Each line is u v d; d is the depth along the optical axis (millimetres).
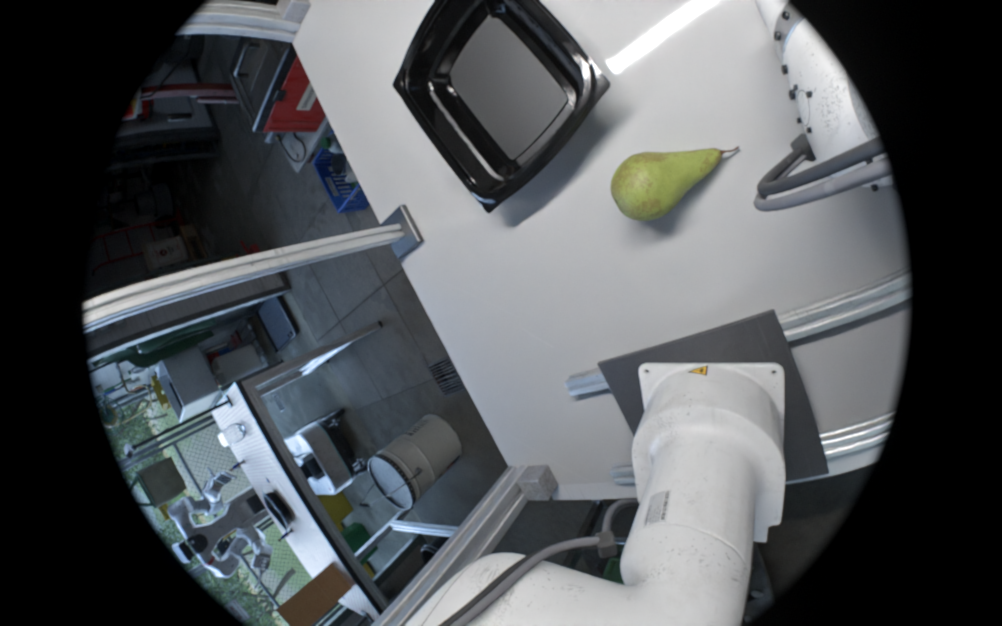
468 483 2079
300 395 3087
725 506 205
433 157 463
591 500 1597
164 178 3776
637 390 376
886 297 237
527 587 184
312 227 2165
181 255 3371
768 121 265
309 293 2427
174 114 999
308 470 2309
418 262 537
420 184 489
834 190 97
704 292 335
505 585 182
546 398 481
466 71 396
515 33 354
